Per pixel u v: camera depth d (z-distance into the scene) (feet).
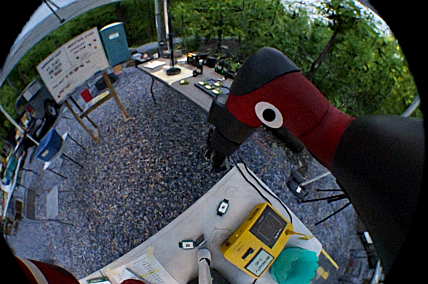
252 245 0.895
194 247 1.032
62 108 6.667
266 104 0.429
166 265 0.887
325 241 2.362
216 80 2.979
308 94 0.306
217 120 0.708
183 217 1.245
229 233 1.164
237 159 4.463
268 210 1.096
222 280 0.705
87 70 2.263
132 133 4.811
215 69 3.269
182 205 3.452
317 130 0.333
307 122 0.353
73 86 2.119
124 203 3.202
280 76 0.329
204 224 1.217
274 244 0.876
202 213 1.288
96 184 3.361
